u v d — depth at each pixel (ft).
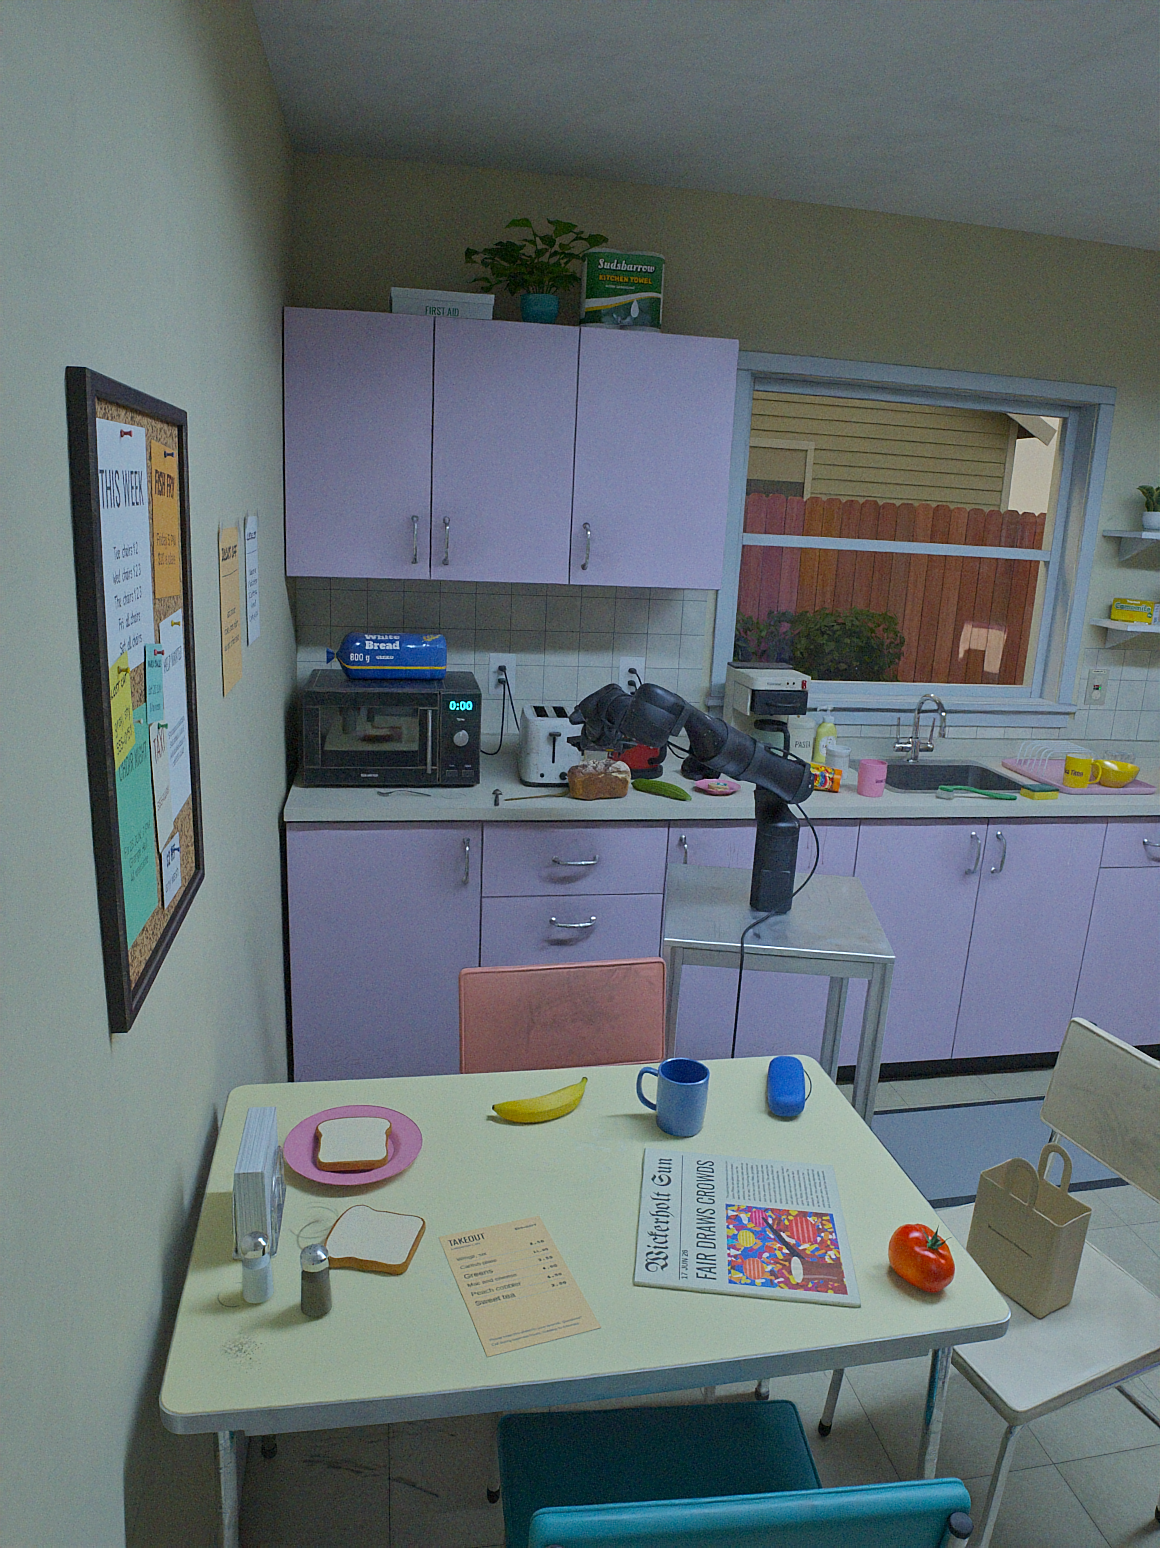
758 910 7.355
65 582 2.938
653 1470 4.327
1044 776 10.835
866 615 24.305
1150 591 11.613
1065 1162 5.391
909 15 6.009
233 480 6.058
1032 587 26.263
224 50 5.323
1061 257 10.467
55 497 2.834
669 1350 3.837
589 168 9.256
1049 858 9.963
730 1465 4.364
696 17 6.227
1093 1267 5.667
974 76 6.793
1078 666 11.694
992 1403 4.828
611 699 6.859
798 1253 4.366
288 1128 5.114
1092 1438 6.261
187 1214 4.647
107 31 3.155
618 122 8.086
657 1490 4.233
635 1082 5.704
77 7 2.840
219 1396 3.514
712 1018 9.764
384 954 9.043
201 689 5.107
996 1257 5.481
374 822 8.733
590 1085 5.653
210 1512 4.968
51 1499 2.662
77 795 3.070
